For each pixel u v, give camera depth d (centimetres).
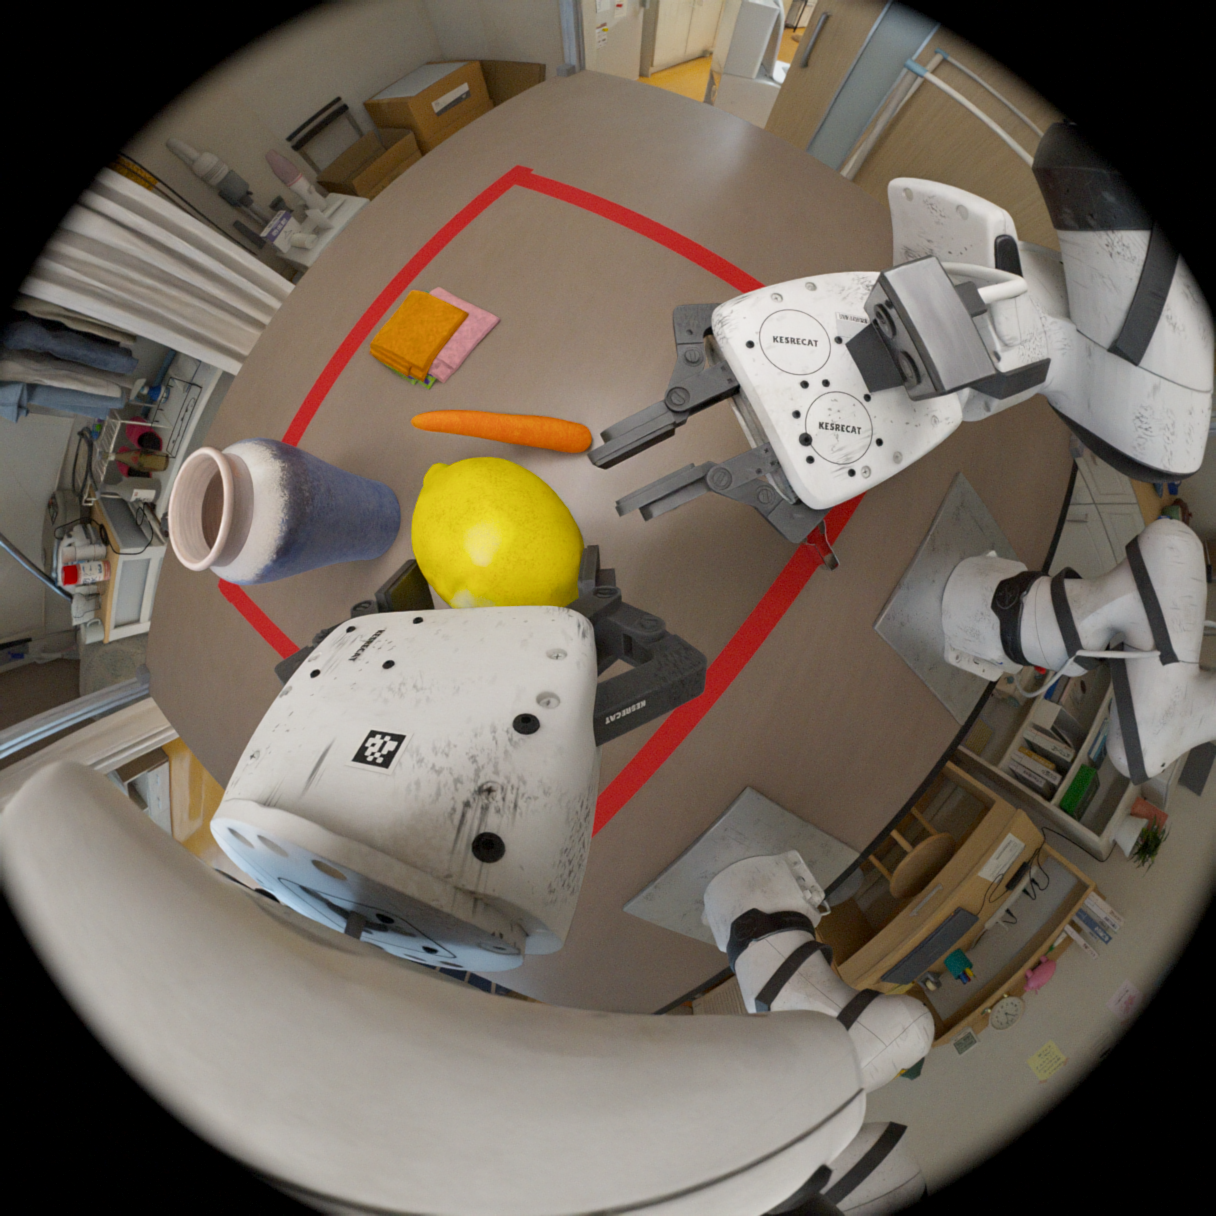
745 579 47.4
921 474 45.4
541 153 38.0
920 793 52.6
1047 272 7.7
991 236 6.3
